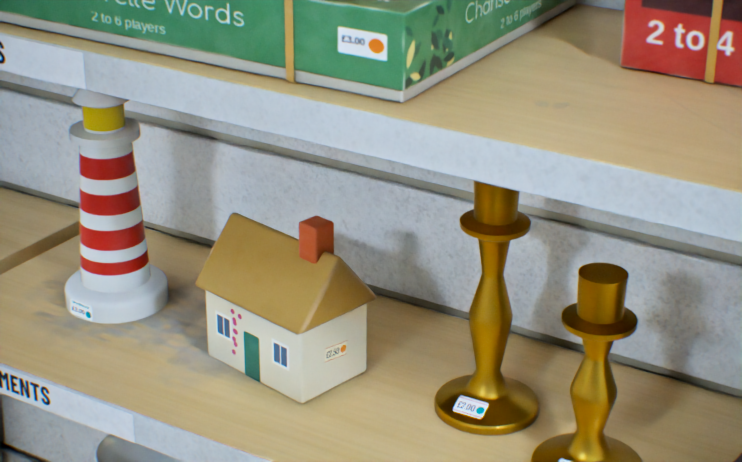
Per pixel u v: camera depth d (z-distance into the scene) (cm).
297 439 94.4
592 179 69.9
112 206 106.7
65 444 141.9
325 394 99.6
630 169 68.6
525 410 96.4
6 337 106.6
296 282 96.8
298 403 98.5
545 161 70.9
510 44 86.8
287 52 78.9
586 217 101.4
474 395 96.6
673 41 80.5
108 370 102.3
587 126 73.8
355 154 110.2
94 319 108.7
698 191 67.1
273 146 115.8
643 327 102.2
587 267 86.3
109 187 106.1
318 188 113.3
